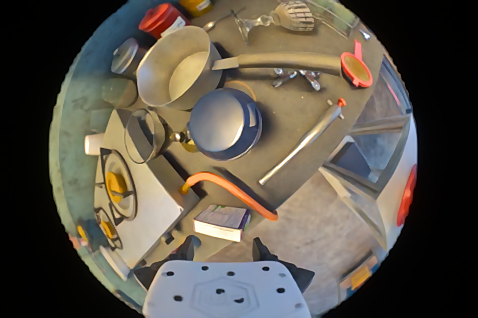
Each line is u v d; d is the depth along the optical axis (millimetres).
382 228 195
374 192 216
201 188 295
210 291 58
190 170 299
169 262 83
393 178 169
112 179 249
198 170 294
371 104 736
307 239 978
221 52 260
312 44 204
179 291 53
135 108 344
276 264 87
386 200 177
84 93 219
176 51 247
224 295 55
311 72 204
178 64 286
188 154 298
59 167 208
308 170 233
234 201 276
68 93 148
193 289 58
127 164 248
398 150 179
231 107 123
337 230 893
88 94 237
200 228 221
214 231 213
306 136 212
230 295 55
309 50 208
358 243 811
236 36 247
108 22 103
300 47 213
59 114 140
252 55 144
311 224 965
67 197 285
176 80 292
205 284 64
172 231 336
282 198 249
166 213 224
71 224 315
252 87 249
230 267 85
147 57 211
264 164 255
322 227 936
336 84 202
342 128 208
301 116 229
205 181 291
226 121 125
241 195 235
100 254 742
